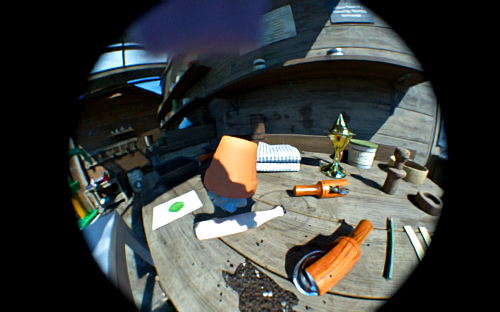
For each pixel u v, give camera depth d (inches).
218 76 27.77
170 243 4.46
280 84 19.97
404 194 4.84
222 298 2.23
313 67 11.55
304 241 4.80
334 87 14.54
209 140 36.25
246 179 6.70
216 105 32.69
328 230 5.07
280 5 9.45
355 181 9.23
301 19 10.12
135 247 4.35
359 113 13.70
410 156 8.30
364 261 2.51
